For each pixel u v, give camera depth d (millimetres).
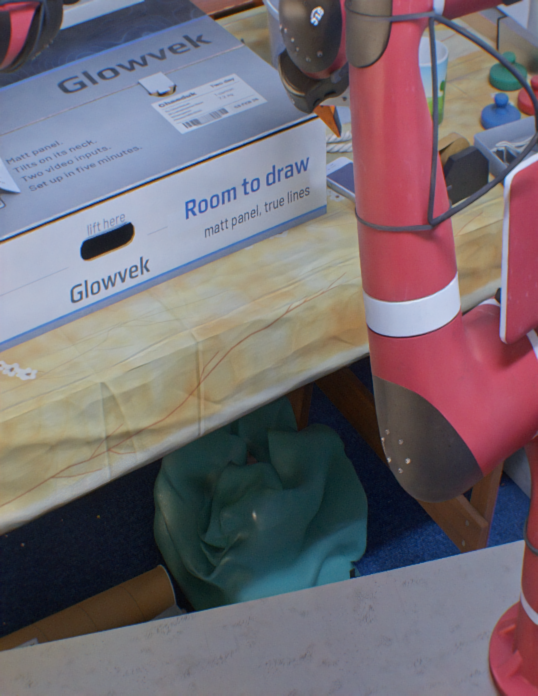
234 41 2684
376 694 2071
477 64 2929
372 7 1701
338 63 2173
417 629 2154
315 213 2557
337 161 2667
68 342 2340
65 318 2369
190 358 2330
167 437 2358
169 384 2327
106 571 3238
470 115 2790
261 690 2085
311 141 2506
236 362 2372
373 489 3391
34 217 2300
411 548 3254
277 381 2421
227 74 2597
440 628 2153
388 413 1840
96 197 2333
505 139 2702
